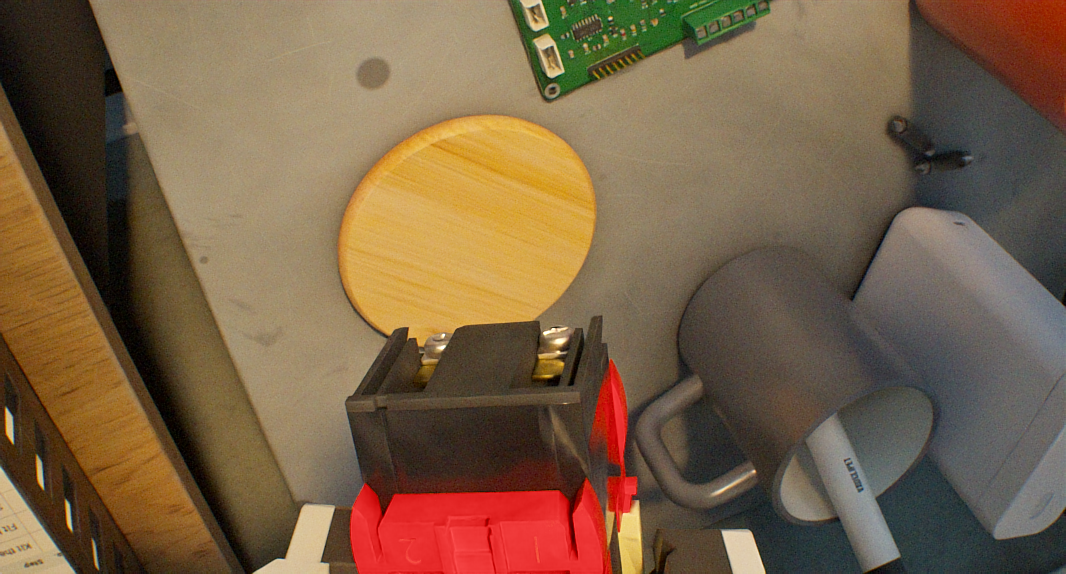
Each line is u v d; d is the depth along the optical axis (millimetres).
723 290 449
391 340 150
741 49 393
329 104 348
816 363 403
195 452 685
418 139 360
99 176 664
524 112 377
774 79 407
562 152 381
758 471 416
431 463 134
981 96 453
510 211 389
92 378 379
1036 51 337
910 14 411
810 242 470
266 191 359
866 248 486
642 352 474
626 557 165
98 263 584
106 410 390
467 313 411
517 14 349
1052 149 493
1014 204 507
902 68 427
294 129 349
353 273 381
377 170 362
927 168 457
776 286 438
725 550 157
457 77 359
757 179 436
